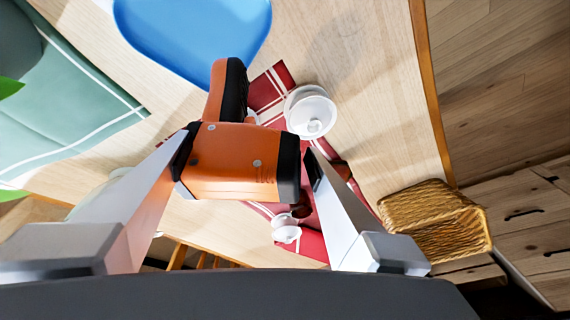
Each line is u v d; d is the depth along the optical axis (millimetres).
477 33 1194
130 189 81
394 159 616
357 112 493
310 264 1056
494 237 1699
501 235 1688
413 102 495
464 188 2005
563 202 1643
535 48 1296
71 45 356
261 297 50
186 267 2564
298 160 124
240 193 135
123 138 469
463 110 1512
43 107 413
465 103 1475
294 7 349
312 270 58
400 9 373
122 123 445
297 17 357
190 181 128
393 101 486
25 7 327
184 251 990
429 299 59
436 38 1176
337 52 400
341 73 427
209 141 138
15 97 400
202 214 682
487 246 778
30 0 323
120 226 64
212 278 51
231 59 202
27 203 632
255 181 122
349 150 572
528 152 1873
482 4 1112
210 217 699
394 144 576
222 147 134
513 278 1743
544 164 1794
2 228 591
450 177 700
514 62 1332
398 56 422
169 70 363
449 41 1197
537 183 1752
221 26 351
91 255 57
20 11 325
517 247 1624
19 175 503
